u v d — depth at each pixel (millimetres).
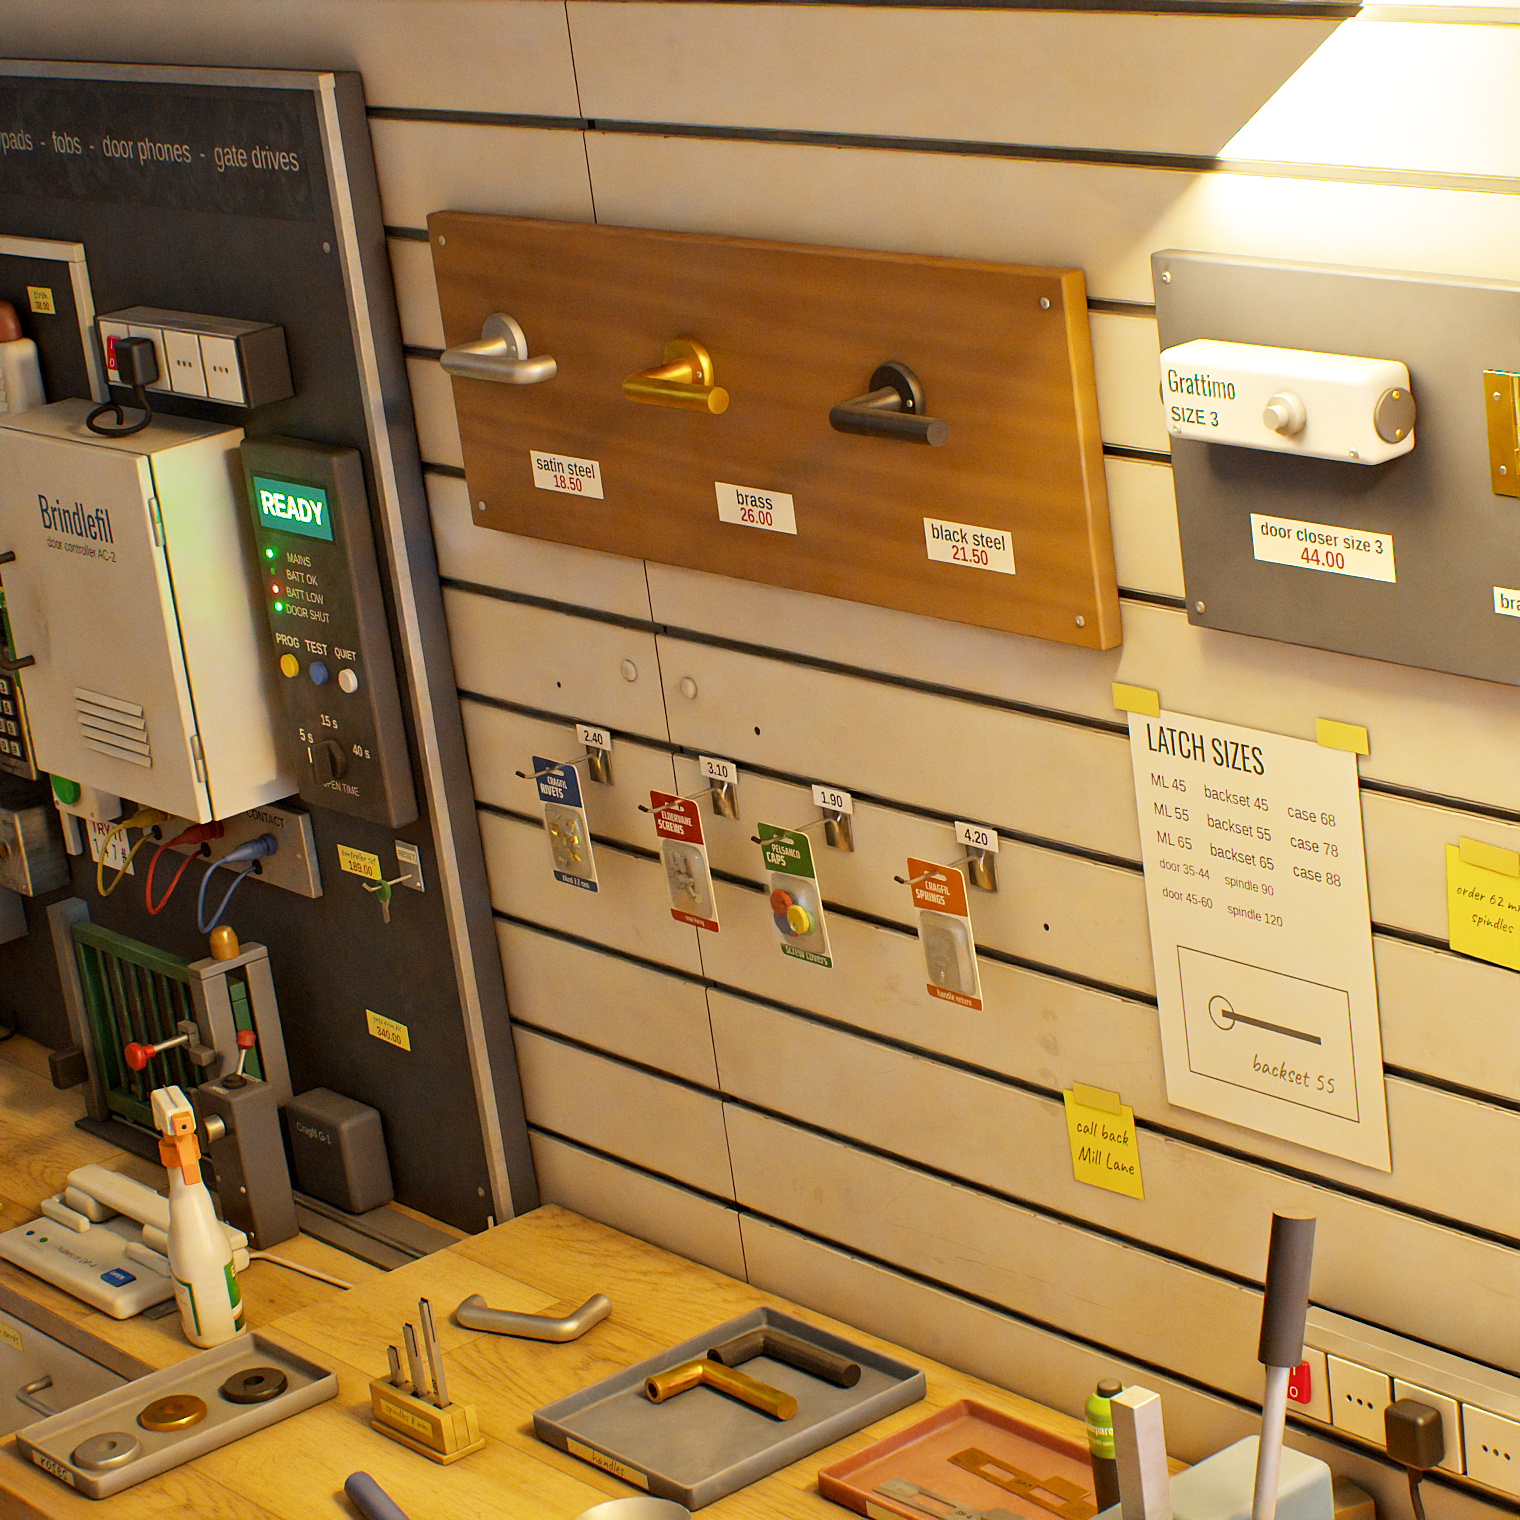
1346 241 2430
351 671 3365
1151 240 2564
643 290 2971
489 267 3120
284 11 3284
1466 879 2510
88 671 3572
